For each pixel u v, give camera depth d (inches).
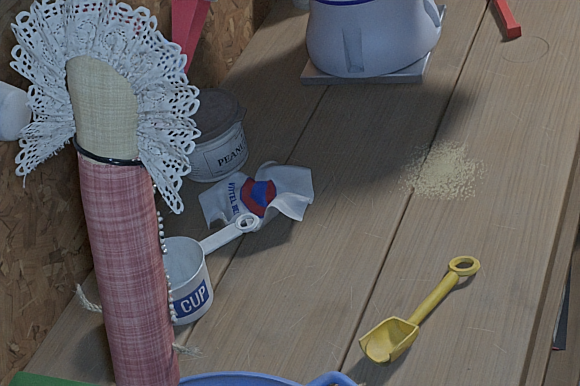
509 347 34.49
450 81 48.39
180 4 22.17
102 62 21.06
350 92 49.96
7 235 39.02
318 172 45.40
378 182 43.67
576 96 44.79
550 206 39.56
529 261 37.49
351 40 48.94
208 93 47.30
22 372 39.37
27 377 39.06
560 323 65.42
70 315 42.05
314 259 40.79
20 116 35.95
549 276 37.75
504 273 37.34
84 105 21.71
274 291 39.91
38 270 41.01
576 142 42.34
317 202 43.69
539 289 36.26
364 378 35.13
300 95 50.97
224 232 39.99
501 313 35.82
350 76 49.71
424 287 37.88
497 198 40.78
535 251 37.82
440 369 34.54
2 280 38.94
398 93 48.76
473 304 36.53
